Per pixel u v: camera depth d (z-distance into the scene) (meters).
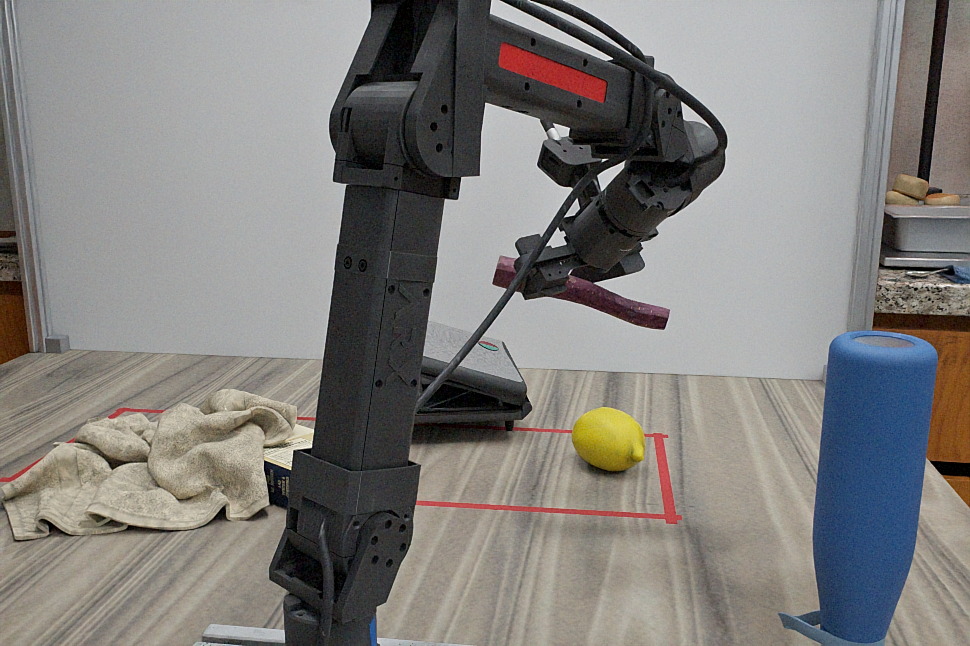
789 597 0.823
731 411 1.319
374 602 0.595
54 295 1.622
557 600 0.817
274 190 1.521
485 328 0.758
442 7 0.574
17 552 0.902
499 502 1.017
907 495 0.636
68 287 1.614
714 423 1.270
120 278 1.597
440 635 0.763
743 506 1.008
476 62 0.572
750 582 0.849
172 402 1.354
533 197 1.465
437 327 1.298
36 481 1.018
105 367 1.532
